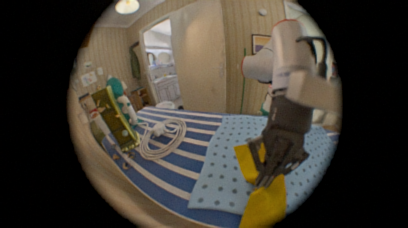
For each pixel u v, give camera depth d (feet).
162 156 0.664
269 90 1.975
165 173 0.533
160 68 8.246
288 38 0.245
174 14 2.803
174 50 3.831
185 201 0.354
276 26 0.297
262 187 0.309
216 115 1.228
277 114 0.314
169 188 0.428
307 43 0.183
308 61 0.196
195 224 0.390
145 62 4.853
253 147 0.362
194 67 3.872
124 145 0.662
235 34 2.920
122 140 0.649
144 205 0.361
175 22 3.025
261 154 0.581
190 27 2.957
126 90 5.084
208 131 0.956
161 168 0.570
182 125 1.062
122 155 0.623
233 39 3.059
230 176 0.493
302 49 0.204
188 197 0.380
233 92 4.262
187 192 0.411
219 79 3.661
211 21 2.542
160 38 7.379
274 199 0.242
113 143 0.749
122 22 2.905
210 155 0.675
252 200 0.272
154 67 7.539
